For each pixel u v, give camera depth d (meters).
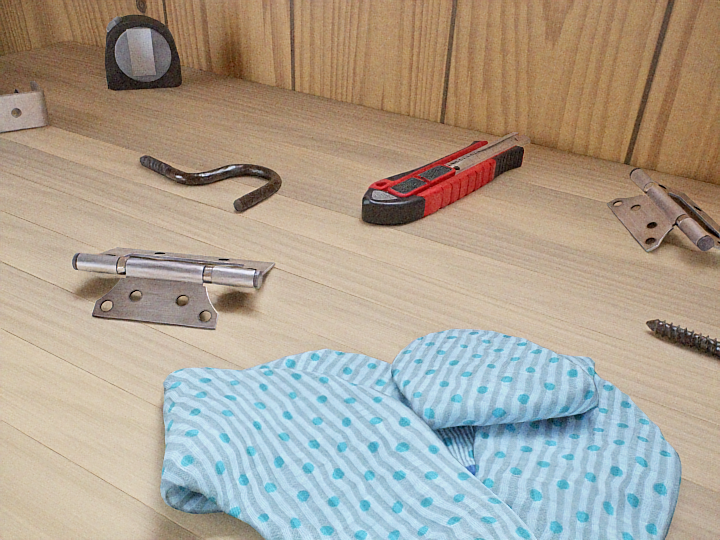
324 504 0.251
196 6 0.701
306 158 0.539
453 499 0.238
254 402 0.279
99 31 0.789
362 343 0.341
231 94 0.668
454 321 0.360
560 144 0.574
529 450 0.271
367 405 0.285
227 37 0.699
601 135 0.553
